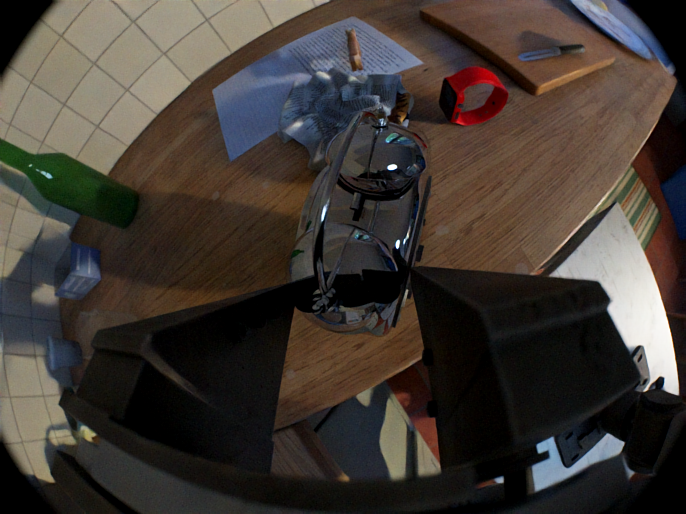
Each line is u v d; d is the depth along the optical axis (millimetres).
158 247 319
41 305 354
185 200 322
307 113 291
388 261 103
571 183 205
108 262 357
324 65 316
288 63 336
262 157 301
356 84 259
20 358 225
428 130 256
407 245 114
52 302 397
